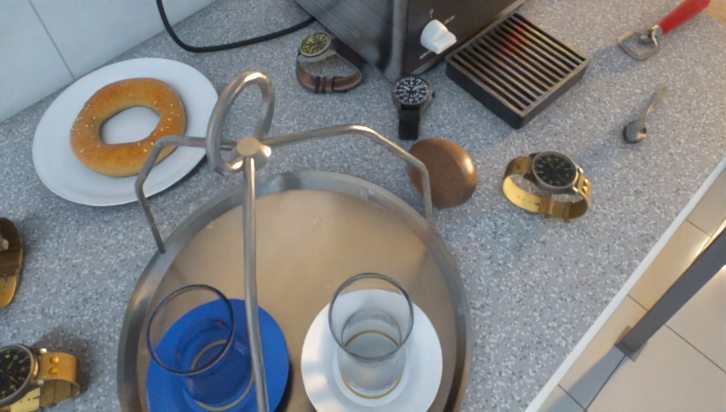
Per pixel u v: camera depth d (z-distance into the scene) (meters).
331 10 0.633
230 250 0.509
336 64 0.653
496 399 0.432
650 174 0.552
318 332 0.448
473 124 0.595
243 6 0.719
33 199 0.552
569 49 0.622
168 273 0.497
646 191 0.540
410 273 0.491
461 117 0.601
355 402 0.425
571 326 0.464
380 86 0.630
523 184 0.548
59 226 0.533
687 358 1.364
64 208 0.545
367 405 0.423
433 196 0.501
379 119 0.602
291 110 0.612
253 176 0.279
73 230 0.530
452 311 0.470
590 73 0.635
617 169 0.556
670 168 0.555
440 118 0.601
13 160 0.581
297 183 0.544
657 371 1.348
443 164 0.491
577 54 0.617
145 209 0.429
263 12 0.711
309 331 0.445
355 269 0.495
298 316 0.471
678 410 1.296
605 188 0.543
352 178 0.536
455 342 0.455
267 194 0.543
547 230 0.518
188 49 0.658
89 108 0.579
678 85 0.621
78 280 0.500
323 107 0.614
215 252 0.508
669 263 1.513
